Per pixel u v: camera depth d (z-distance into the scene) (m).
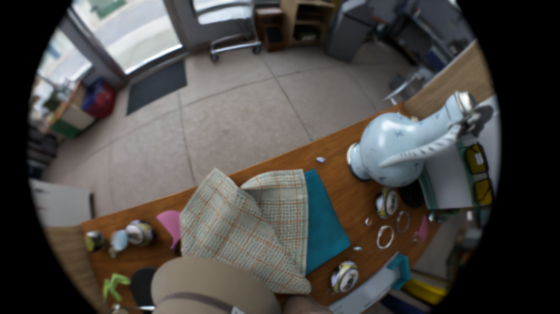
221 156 1.058
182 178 0.982
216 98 1.241
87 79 0.854
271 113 1.204
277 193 0.276
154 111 1.179
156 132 1.102
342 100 1.305
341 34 1.226
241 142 1.103
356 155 0.301
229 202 0.245
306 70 1.425
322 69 1.453
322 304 0.188
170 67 1.398
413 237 0.235
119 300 0.124
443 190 0.164
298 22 1.247
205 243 0.225
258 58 1.460
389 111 0.382
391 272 0.199
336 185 0.293
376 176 0.206
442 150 0.079
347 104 1.291
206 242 0.226
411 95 1.497
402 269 0.187
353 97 1.334
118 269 0.176
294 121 1.187
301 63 1.465
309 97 1.287
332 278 0.200
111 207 0.819
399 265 0.200
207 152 1.063
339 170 0.305
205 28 1.257
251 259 0.216
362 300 0.177
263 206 0.266
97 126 1.096
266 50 1.524
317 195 0.279
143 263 0.200
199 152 1.060
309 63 1.475
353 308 0.170
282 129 1.156
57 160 0.854
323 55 1.563
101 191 0.853
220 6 1.105
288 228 0.252
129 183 0.923
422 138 0.135
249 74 1.360
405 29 1.769
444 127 0.097
